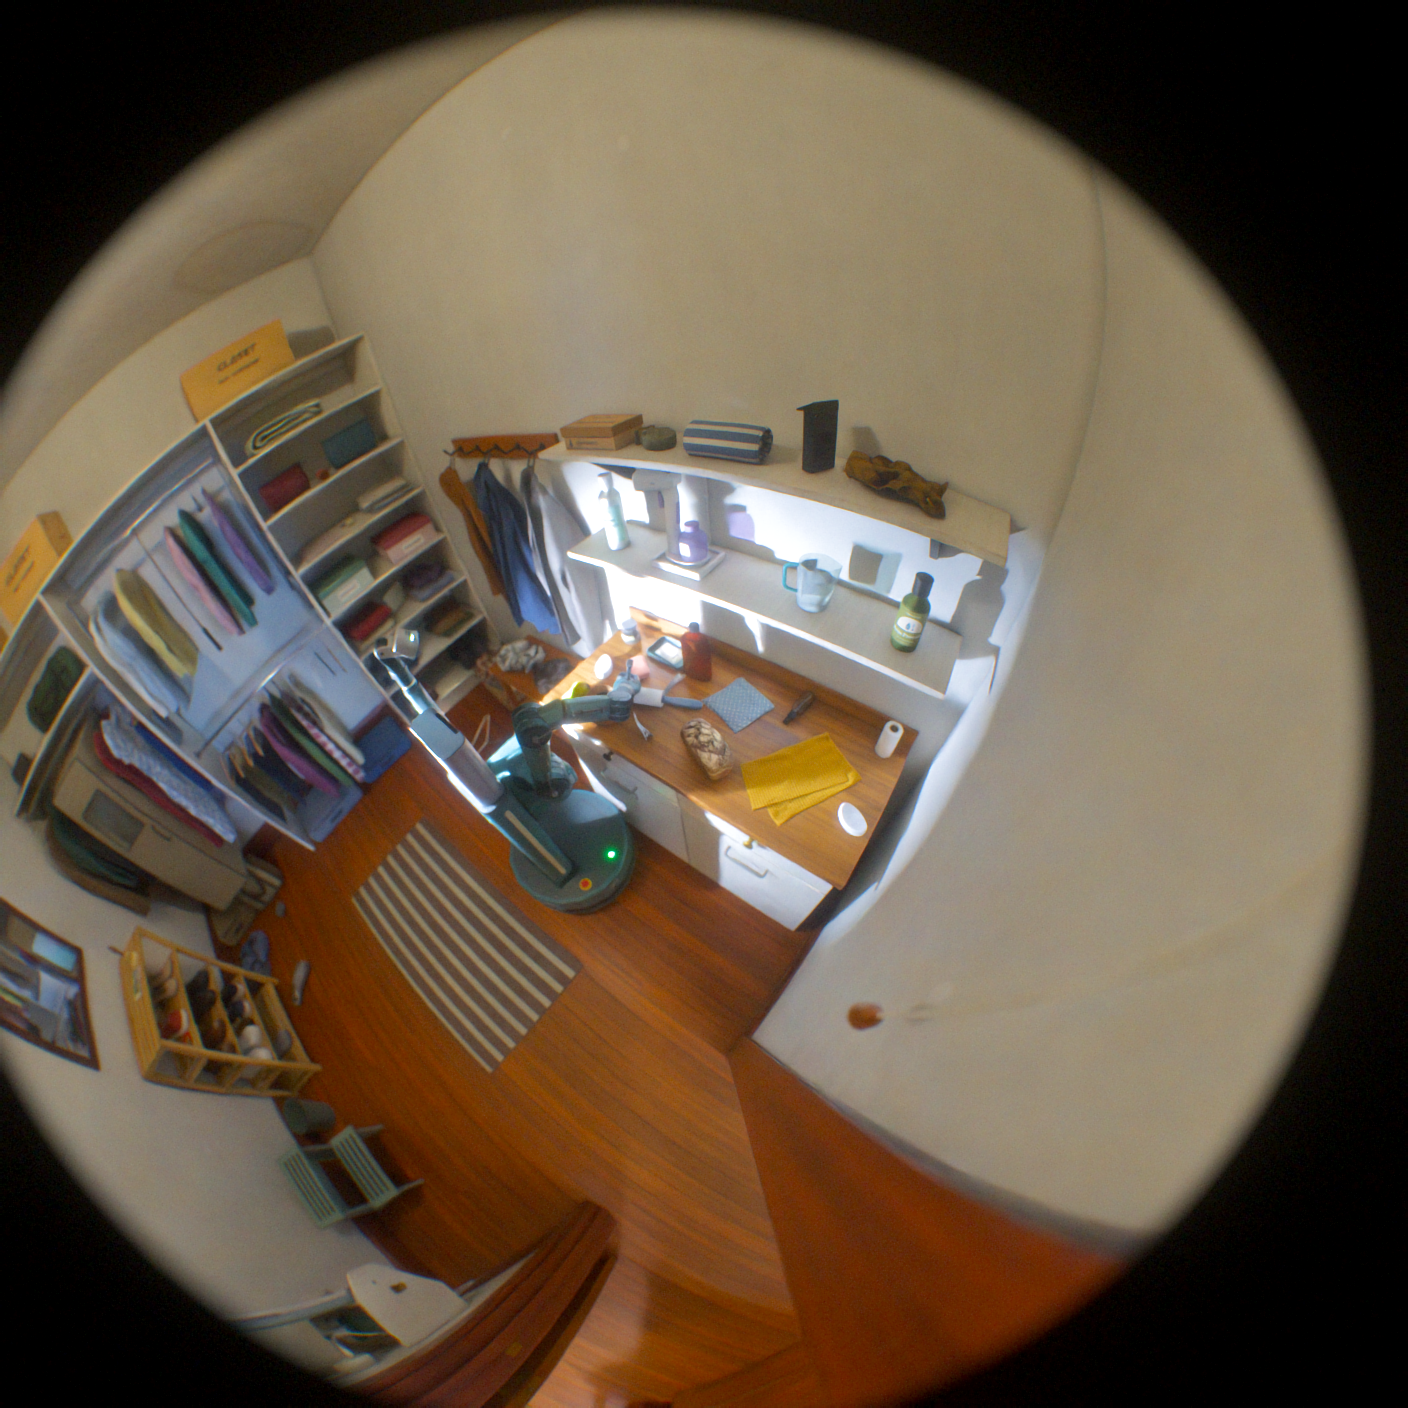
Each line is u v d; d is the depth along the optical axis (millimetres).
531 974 1660
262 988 1582
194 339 649
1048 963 162
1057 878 204
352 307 1043
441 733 1002
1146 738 150
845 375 569
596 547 1179
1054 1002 134
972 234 213
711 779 1134
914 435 574
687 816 1361
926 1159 132
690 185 367
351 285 926
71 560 615
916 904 530
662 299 627
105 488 673
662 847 1947
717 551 1042
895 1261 64
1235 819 57
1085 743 239
